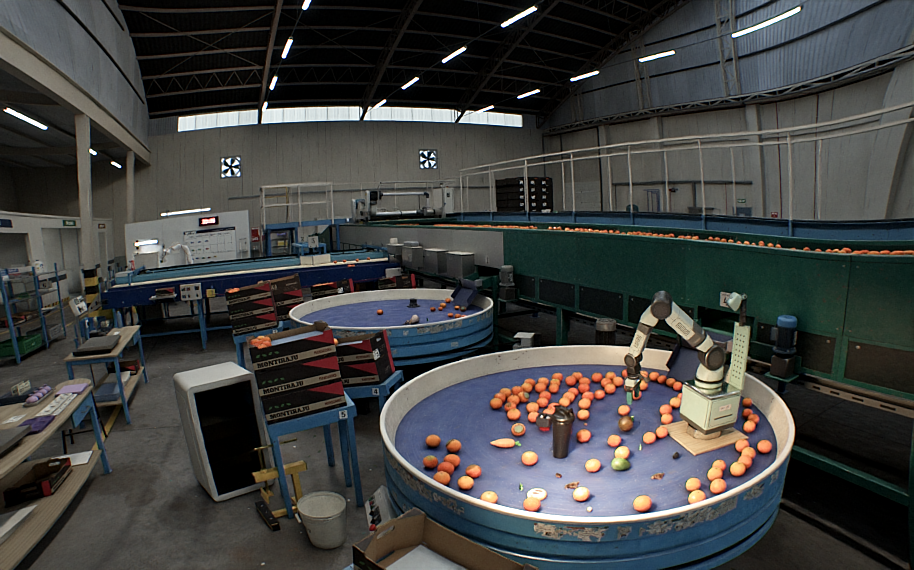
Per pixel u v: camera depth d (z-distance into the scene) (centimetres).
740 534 140.5
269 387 272.7
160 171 1880.0
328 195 2223.0
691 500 148.1
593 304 403.1
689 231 481.7
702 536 134.6
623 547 135.0
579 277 416.3
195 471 309.3
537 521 142.4
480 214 987.4
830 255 201.9
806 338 218.5
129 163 1431.1
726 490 153.7
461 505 158.4
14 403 268.3
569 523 138.1
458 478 192.6
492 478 191.1
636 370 221.9
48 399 274.9
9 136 1204.6
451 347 438.8
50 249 1428.7
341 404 291.7
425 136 2375.2
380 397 337.5
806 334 218.4
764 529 150.3
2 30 654.0
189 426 290.0
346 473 327.4
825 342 208.0
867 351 190.8
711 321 308.4
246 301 500.1
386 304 589.1
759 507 143.1
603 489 173.1
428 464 199.9
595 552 137.3
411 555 154.2
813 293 212.7
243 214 1224.0
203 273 748.7
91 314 959.7
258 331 507.7
